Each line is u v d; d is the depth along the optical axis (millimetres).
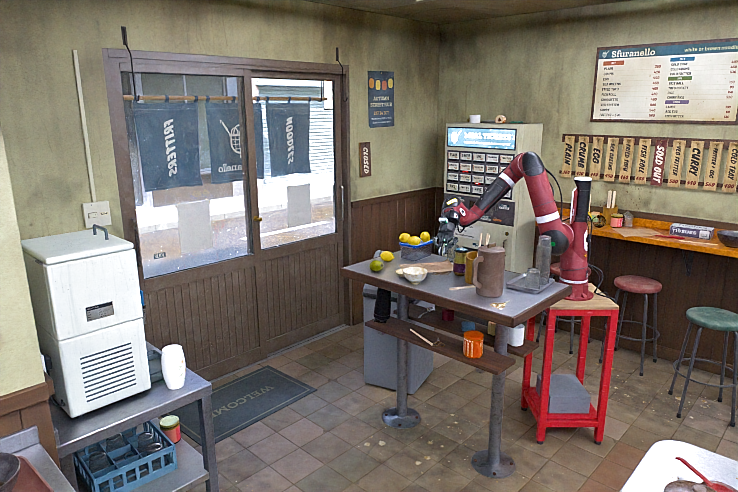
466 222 2704
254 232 3518
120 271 1651
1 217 1292
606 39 3630
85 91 2620
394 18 4100
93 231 1766
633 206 3710
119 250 1641
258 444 2823
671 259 3604
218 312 3434
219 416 3069
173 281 3157
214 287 3381
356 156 4056
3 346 1342
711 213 3391
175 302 3198
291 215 3800
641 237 3389
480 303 2263
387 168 4335
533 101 4070
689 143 3389
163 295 3137
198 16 2972
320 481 2542
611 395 3288
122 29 2691
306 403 3212
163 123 3127
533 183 2518
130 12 2709
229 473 2599
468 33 4342
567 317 4204
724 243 3134
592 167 3826
